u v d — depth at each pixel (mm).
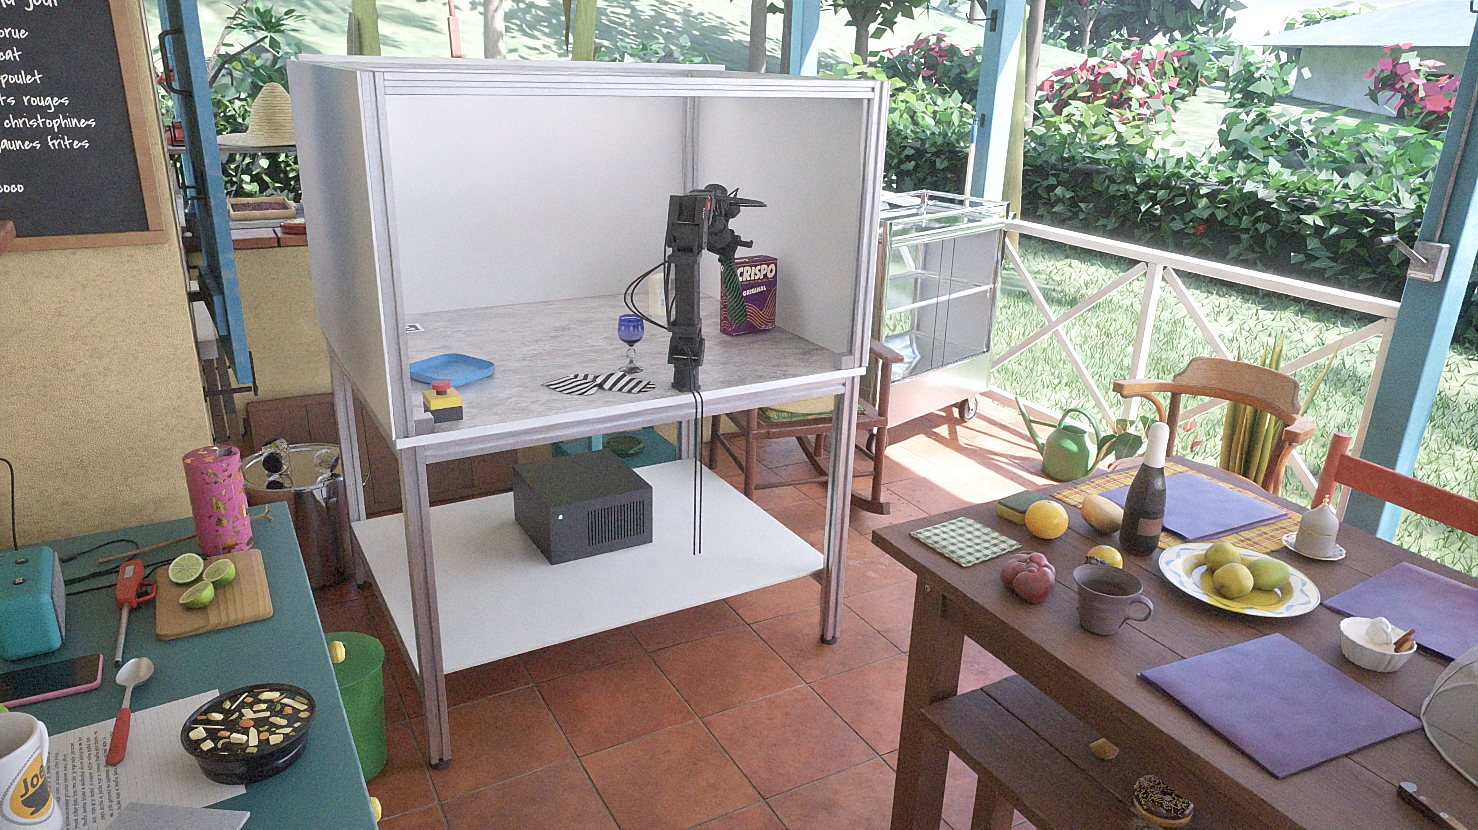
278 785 1045
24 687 1172
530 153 2963
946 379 4308
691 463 3494
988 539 1871
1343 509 3286
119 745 1084
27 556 1304
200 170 1874
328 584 3064
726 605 3052
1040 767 1724
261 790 1037
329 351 2797
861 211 2444
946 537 1871
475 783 2280
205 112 1783
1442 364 3014
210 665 1240
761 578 2744
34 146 1479
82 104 1491
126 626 1299
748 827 2177
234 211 5085
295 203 5531
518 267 3056
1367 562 1844
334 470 3061
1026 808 1642
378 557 2787
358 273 2062
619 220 3177
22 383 1575
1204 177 8183
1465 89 2767
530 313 2984
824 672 2734
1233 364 3043
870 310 2529
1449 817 1193
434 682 2251
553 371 2458
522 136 2935
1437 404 5187
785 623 2964
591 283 3197
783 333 2860
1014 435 4516
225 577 1383
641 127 3115
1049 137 9997
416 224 2861
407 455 2038
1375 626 1521
